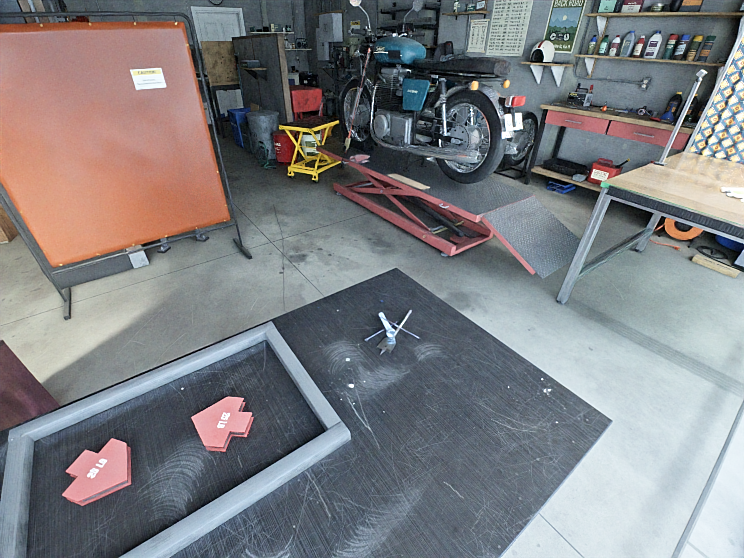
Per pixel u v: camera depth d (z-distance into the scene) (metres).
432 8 4.708
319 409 0.555
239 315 2.064
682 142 2.736
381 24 5.504
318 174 4.303
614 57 3.154
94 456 0.489
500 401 0.598
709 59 2.793
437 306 0.816
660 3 2.808
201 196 2.335
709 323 2.019
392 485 0.481
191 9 6.341
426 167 2.996
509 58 4.237
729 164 2.073
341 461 0.509
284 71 4.321
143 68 1.821
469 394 0.610
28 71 1.549
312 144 4.700
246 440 0.535
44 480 0.473
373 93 2.917
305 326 0.755
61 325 1.969
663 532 1.121
